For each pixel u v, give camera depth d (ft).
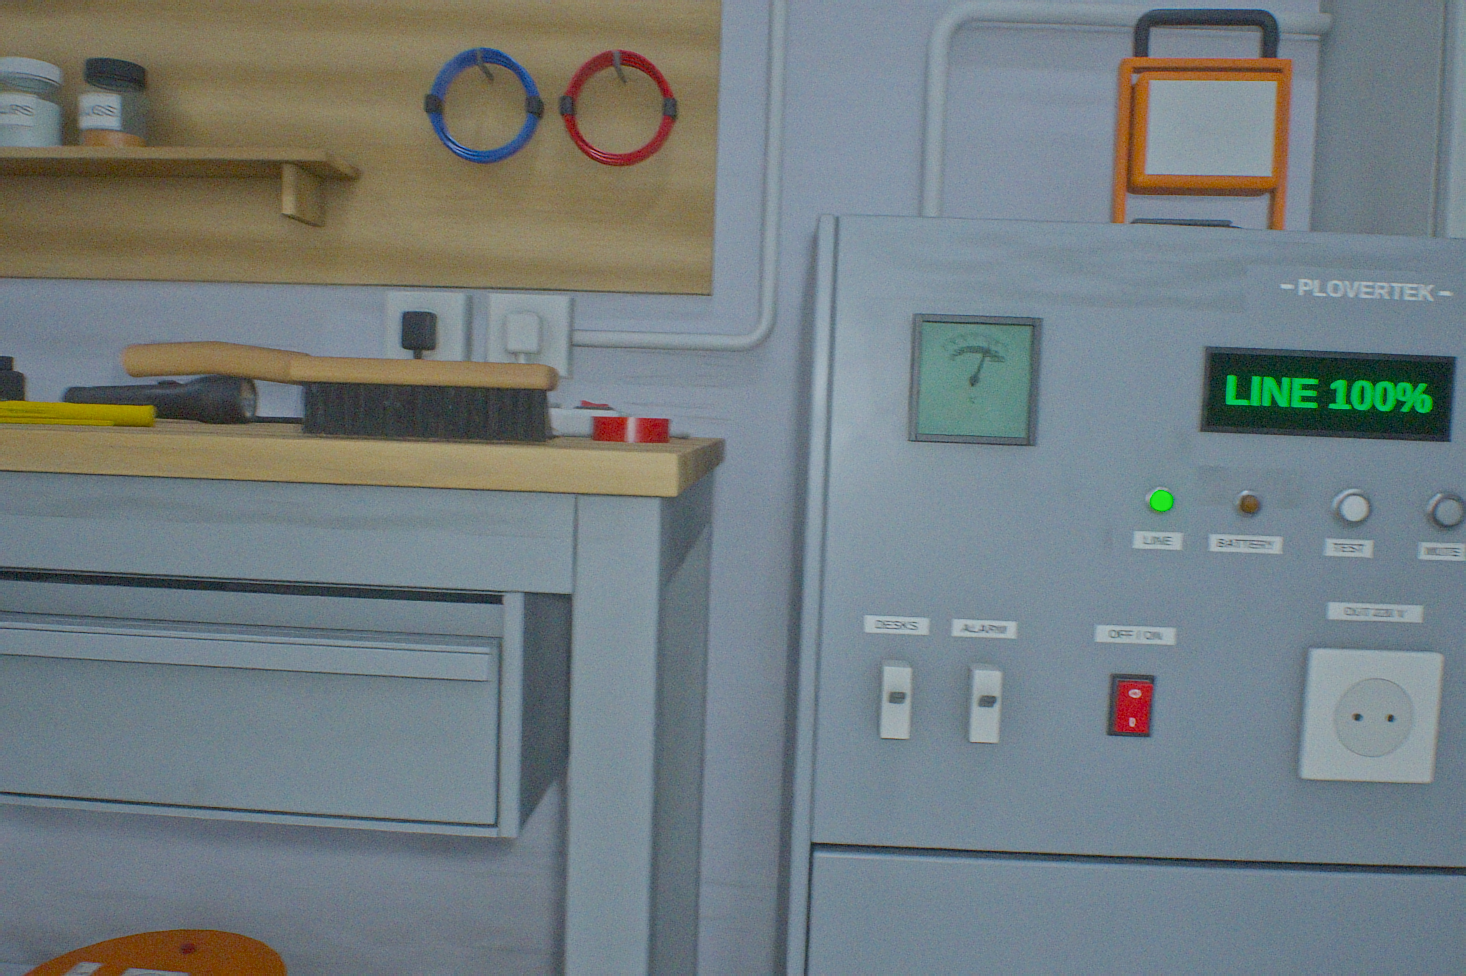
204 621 2.139
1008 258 2.169
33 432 2.054
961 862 2.253
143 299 3.848
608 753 2.081
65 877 4.011
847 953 2.276
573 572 2.065
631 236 3.707
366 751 2.101
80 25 3.739
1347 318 2.148
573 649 2.072
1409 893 2.217
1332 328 2.150
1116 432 2.183
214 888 3.987
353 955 3.981
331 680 2.095
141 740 2.120
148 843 3.987
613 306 3.778
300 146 3.735
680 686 3.635
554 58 3.678
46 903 4.022
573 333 3.717
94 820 3.990
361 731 2.099
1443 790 2.203
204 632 2.050
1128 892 2.242
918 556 2.217
